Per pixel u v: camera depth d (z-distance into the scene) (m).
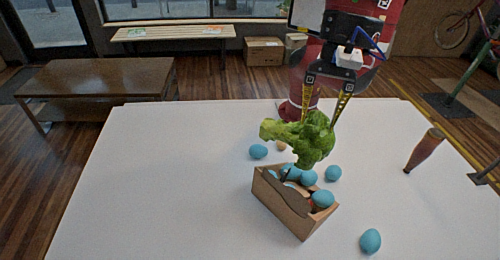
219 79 2.768
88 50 3.019
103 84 1.830
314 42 0.865
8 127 2.042
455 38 3.450
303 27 0.869
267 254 0.669
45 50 2.926
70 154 1.843
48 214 1.453
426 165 0.938
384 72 3.117
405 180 0.878
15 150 1.841
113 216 0.732
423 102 2.616
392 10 0.627
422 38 3.394
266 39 3.026
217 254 0.664
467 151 2.035
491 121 2.398
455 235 0.711
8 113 2.191
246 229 0.724
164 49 3.092
